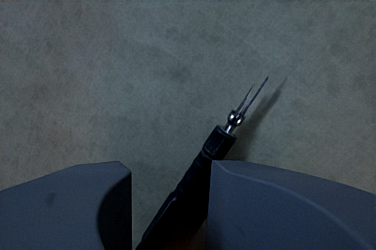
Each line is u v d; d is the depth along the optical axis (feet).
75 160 0.430
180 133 0.370
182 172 0.375
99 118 0.408
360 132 0.304
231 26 0.336
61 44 0.417
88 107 0.413
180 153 0.373
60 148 0.437
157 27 0.366
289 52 0.318
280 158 0.333
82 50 0.406
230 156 0.352
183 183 0.347
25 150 0.461
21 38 0.441
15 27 0.443
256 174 0.218
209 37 0.346
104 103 0.403
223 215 0.243
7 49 0.453
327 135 0.314
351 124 0.306
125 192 0.203
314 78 0.313
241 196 0.215
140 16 0.372
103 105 0.404
